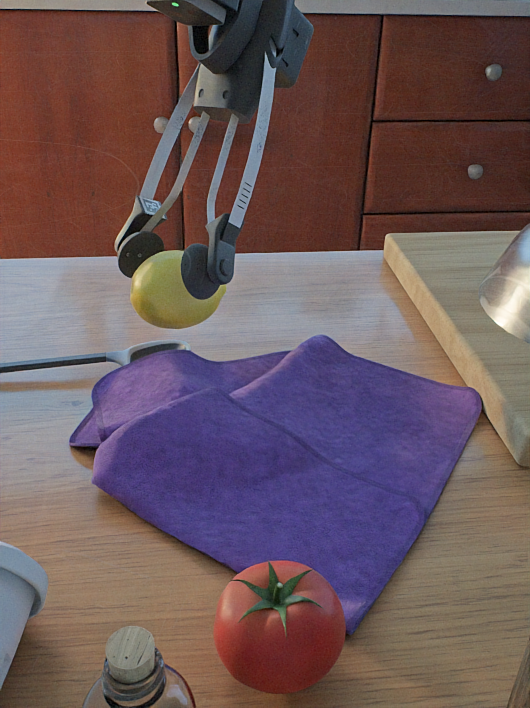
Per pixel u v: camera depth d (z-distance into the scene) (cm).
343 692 31.5
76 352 56.0
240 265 71.1
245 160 156.1
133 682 21.7
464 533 40.0
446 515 41.2
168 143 54.3
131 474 41.2
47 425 47.7
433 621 34.9
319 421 48.3
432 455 45.6
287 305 63.8
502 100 155.7
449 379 53.8
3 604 30.1
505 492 43.1
